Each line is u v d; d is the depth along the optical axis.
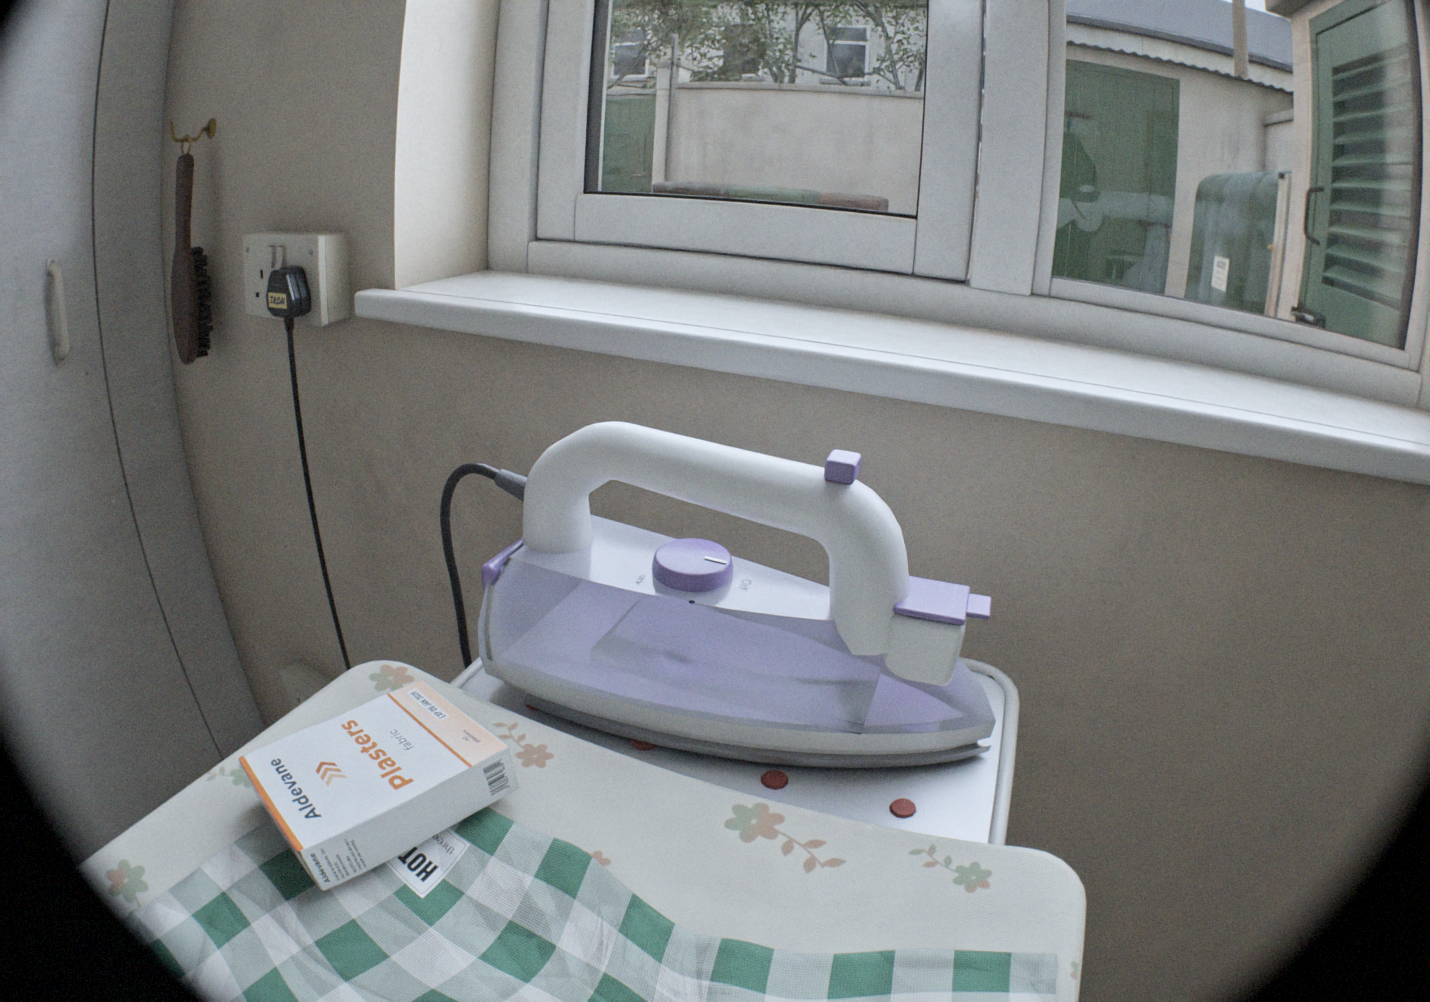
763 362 0.478
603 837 0.256
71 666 0.632
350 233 0.623
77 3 0.517
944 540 0.495
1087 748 0.492
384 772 0.236
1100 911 0.524
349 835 0.200
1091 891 0.522
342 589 0.768
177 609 0.844
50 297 0.603
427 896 0.208
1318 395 0.446
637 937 0.206
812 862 0.248
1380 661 0.376
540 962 0.188
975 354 0.485
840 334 0.516
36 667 0.568
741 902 0.227
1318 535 0.388
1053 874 0.229
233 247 0.704
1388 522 0.361
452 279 0.670
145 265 0.752
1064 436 0.448
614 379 0.556
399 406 0.649
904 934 0.209
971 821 0.292
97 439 0.703
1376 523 0.366
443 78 0.615
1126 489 0.440
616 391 0.558
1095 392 0.412
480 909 0.208
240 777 0.240
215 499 0.853
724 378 0.524
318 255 0.594
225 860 0.190
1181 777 0.466
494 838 0.245
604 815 0.268
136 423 0.769
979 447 0.471
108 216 0.674
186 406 0.829
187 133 0.705
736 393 0.524
